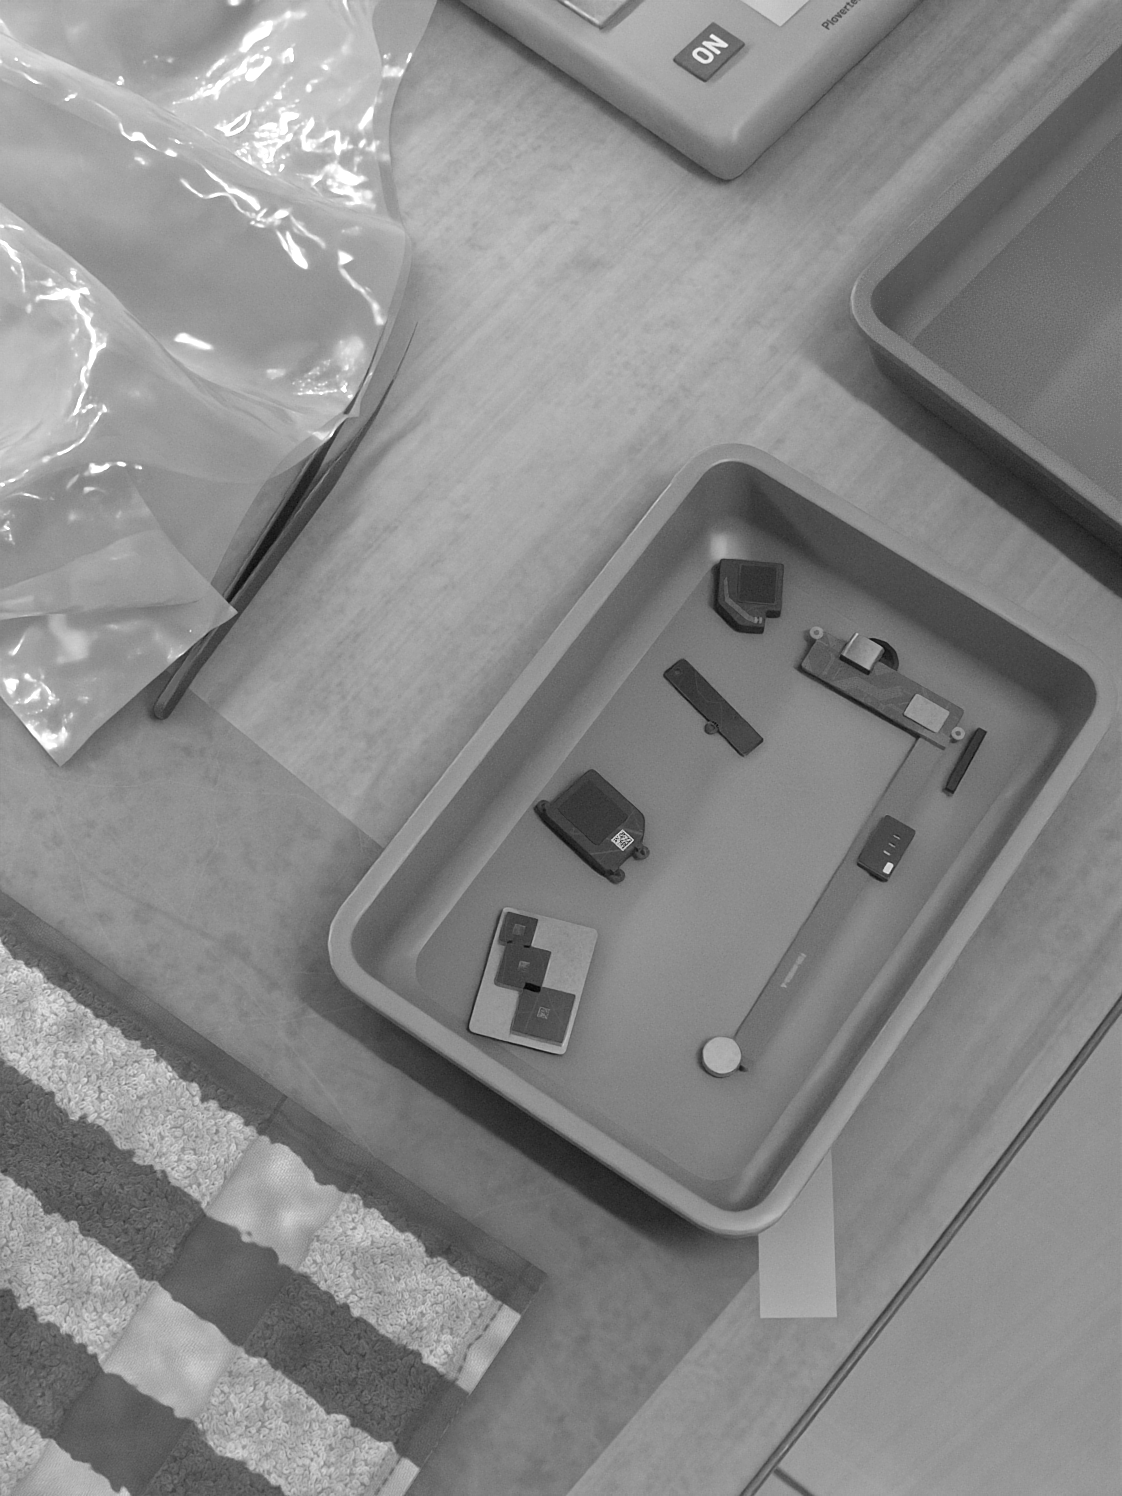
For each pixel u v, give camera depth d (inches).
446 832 24.83
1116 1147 60.87
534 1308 23.77
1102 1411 58.32
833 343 28.02
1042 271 28.34
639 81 28.32
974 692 26.24
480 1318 23.55
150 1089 24.35
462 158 28.90
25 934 24.94
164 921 25.20
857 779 25.85
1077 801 25.93
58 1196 23.91
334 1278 23.67
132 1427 23.06
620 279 28.29
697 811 25.67
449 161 28.88
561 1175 24.29
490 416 27.55
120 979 24.78
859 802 25.75
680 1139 24.33
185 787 25.77
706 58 28.29
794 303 28.22
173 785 25.78
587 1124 23.29
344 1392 23.25
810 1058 24.68
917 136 29.18
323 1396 23.23
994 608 25.45
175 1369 23.29
